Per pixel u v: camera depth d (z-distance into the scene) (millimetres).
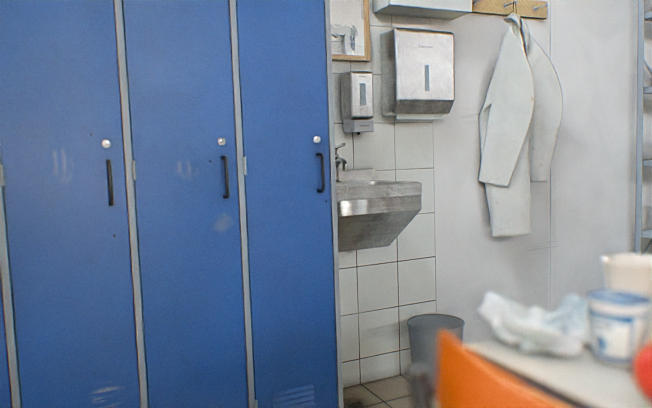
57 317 1406
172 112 1493
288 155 1640
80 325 1430
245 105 1576
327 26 1667
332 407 1755
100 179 1429
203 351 1569
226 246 1578
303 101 1649
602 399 527
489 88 2530
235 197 1581
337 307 1740
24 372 1383
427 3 2232
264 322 1641
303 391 1709
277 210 1636
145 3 1448
